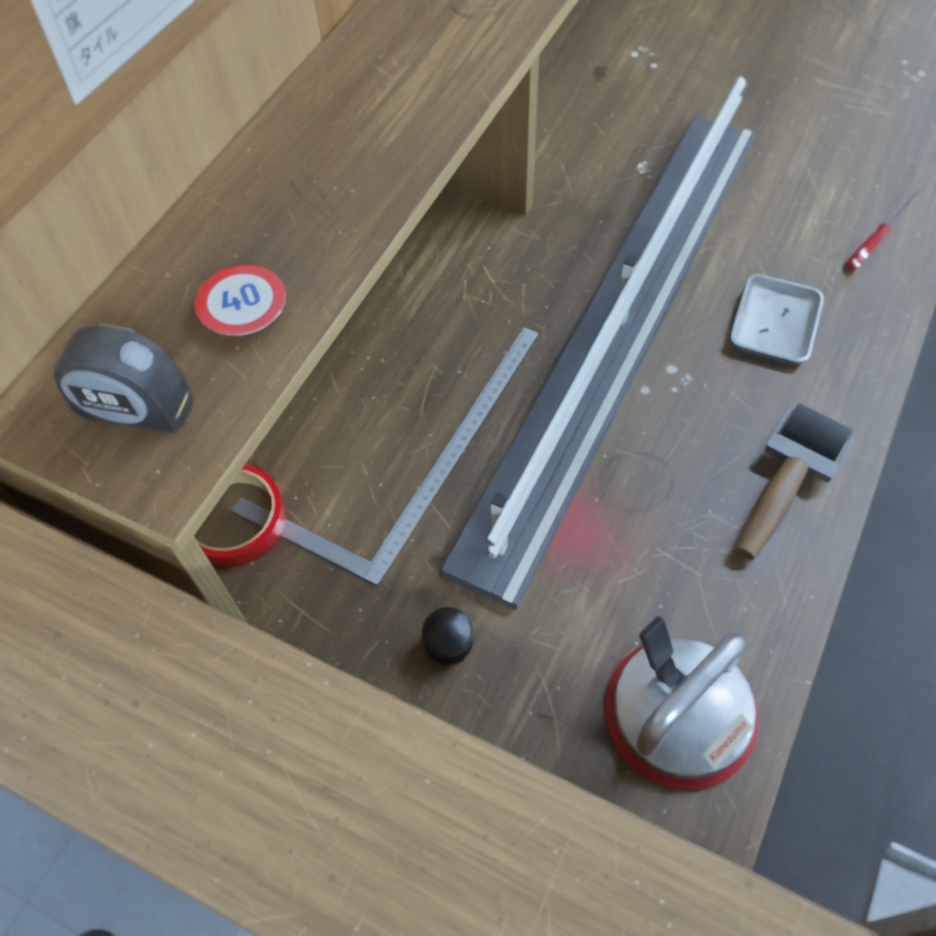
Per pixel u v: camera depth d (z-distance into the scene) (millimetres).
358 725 528
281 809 506
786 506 793
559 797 507
